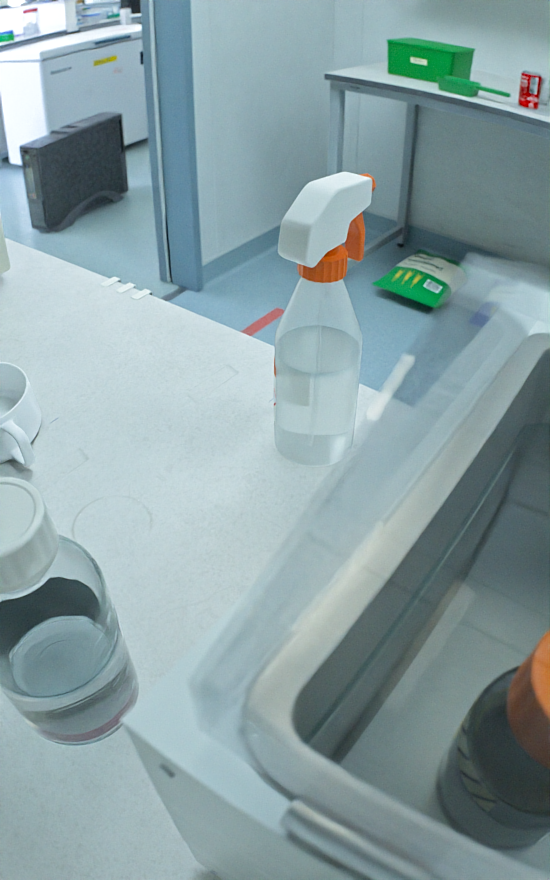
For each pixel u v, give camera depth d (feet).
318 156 9.473
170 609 1.501
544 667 0.628
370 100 8.719
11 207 11.305
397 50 6.341
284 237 1.432
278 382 1.743
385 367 7.280
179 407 2.063
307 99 8.629
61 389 2.137
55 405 2.073
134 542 1.653
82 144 9.952
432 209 9.081
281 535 1.676
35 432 1.929
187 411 2.048
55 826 1.078
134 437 1.957
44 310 2.535
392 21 7.741
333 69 8.760
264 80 7.742
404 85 6.100
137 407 2.064
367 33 8.078
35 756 1.195
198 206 7.818
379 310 8.212
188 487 1.803
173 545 1.648
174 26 6.292
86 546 1.639
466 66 6.347
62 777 1.164
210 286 8.662
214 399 2.093
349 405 1.754
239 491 1.793
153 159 7.598
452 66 6.093
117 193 11.139
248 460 1.884
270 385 2.148
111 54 11.923
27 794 1.126
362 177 1.503
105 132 10.289
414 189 9.079
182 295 8.490
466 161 8.305
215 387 2.140
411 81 6.319
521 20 6.660
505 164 7.964
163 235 8.251
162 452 1.908
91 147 10.160
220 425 1.998
